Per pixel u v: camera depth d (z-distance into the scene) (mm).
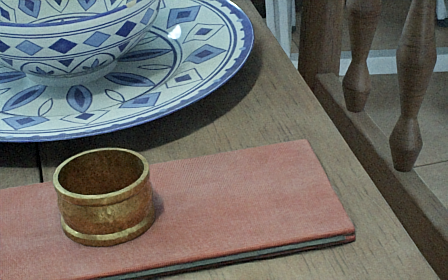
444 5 2438
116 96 645
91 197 496
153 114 594
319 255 503
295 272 493
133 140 613
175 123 626
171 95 617
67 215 508
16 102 649
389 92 2211
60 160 599
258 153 574
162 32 720
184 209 532
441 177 1914
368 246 506
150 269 496
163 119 632
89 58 626
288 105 634
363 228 519
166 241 509
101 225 503
